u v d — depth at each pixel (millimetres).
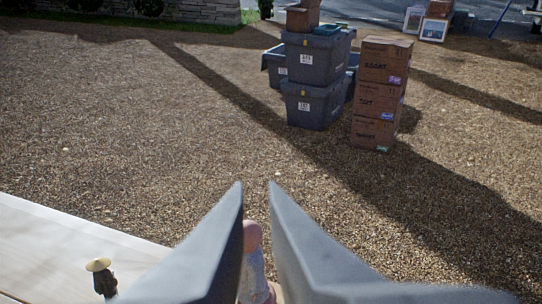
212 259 83
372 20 7782
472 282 1679
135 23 6051
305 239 92
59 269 525
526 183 2449
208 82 3801
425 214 2094
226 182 2248
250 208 2043
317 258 85
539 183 2461
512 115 3512
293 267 92
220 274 86
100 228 603
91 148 2514
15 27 5351
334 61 2713
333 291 64
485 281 1686
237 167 2405
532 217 2131
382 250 1823
